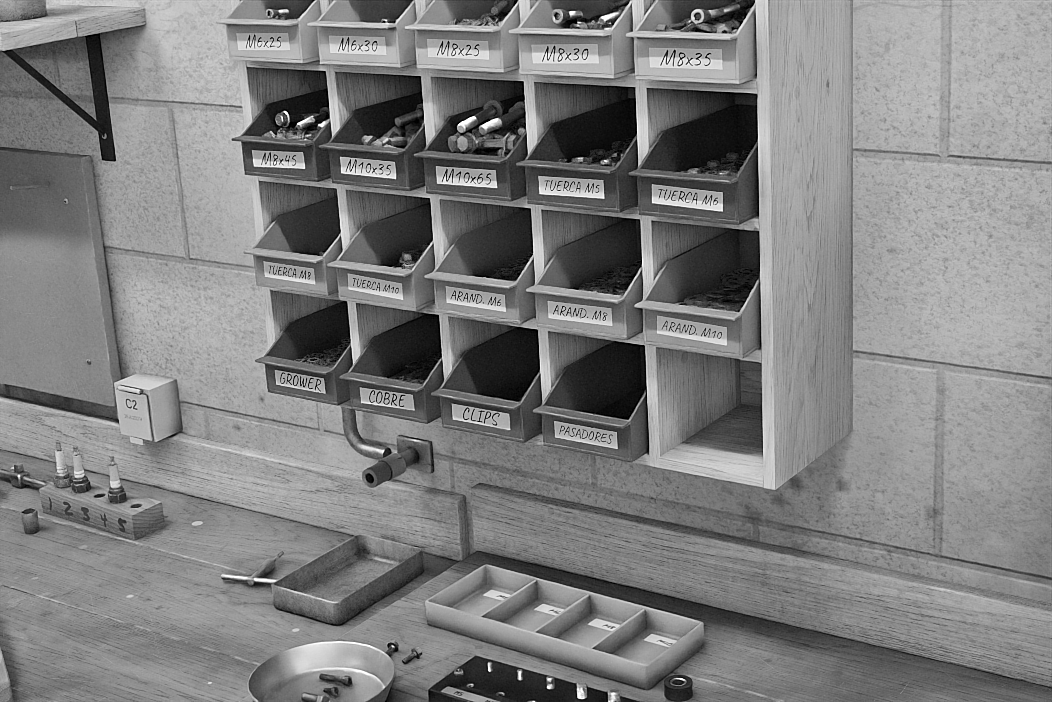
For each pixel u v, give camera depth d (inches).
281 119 71.65
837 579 69.02
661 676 67.13
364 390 71.15
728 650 69.27
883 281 65.05
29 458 97.00
